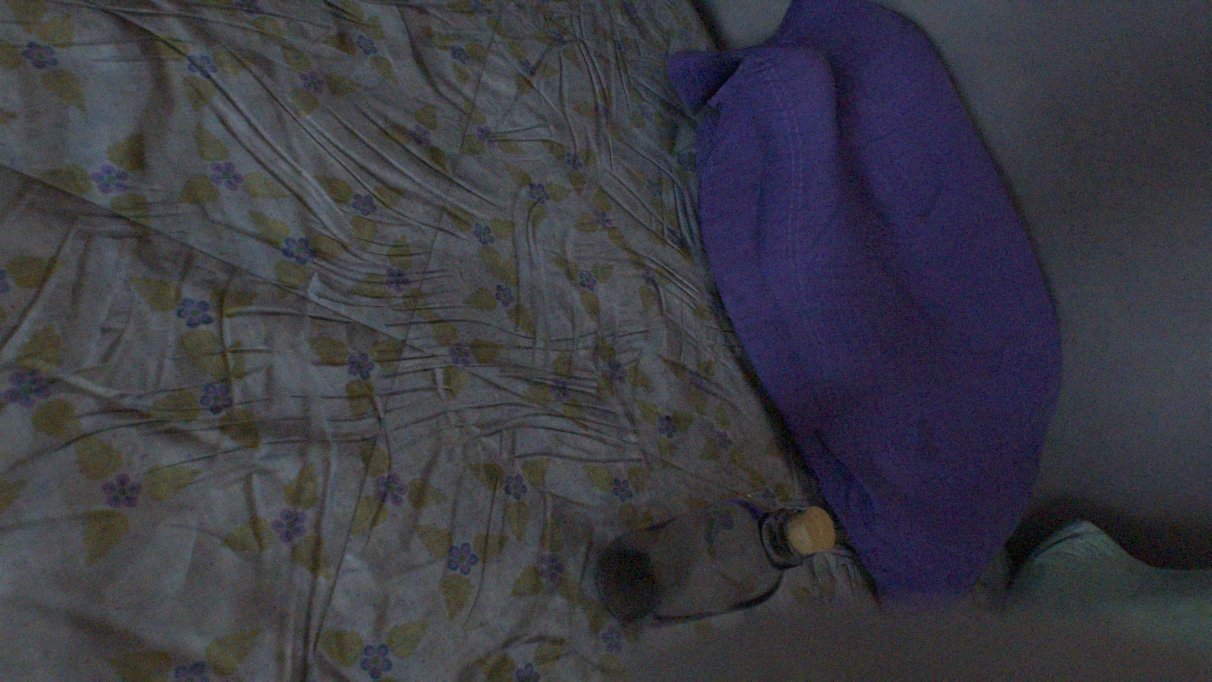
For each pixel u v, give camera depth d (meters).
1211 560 0.524
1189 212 0.475
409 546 0.285
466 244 0.355
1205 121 0.458
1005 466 0.477
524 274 0.369
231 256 0.285
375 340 0.308
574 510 0.336
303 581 0.259
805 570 0.413
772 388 0.435
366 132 0.344
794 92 0.420
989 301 0.500
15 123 0.259
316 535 0.267
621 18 0.509
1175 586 0.453
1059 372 0.512
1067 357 0.541
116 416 0.244
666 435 0.387
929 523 0.429
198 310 0.271
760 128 0.441
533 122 0.415
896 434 0.443
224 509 0.253
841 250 0.445
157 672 0.226
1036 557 0.505
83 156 0.267
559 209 0.401
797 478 0.437
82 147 0.268
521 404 0.340
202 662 0.233
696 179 0.491
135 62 0.291
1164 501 0.531
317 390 0.286
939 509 0.438
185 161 0.288
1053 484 0.572
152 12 0.303
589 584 0.327
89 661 0.217
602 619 0.324
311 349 0.291
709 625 0.358
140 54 0.293
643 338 0.402
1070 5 0.481
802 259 0.443
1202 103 0.456
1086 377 0.538
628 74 0.488
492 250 0.363
